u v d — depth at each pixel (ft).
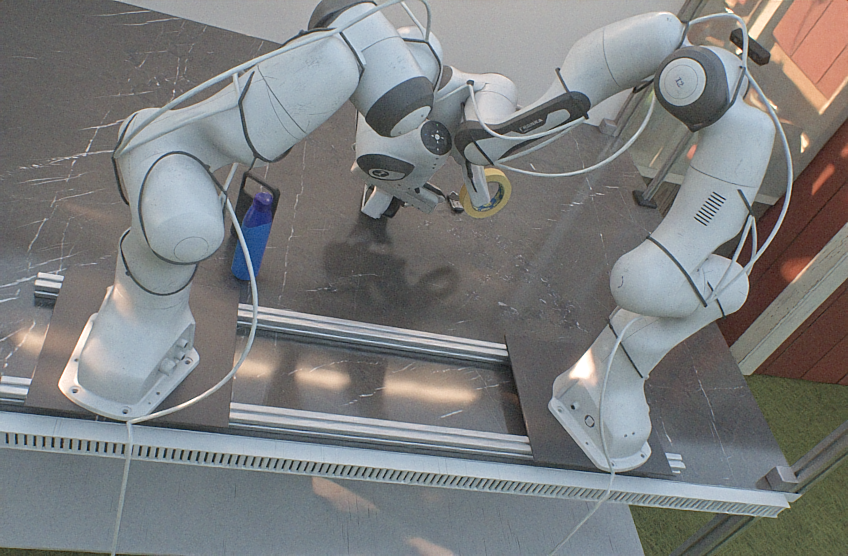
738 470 5.087
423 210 5.478
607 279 6.141
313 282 4.995
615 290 4.045
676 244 3.924
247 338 4.482
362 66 3.286
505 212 6.330
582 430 4.651
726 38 10.730
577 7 7.100
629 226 6.839
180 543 5.281
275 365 4.411
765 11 7.904
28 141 5.032
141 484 5.485
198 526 5.408
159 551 5.195
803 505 8.800
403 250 5.536
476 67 7.434
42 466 5.337
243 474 5.809
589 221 6.672
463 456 4.403
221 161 3.446
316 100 3.162
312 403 4.310
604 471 4.683
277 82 3.119
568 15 7.148
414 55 3.617
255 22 6.889
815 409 10.171
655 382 5.439
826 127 8.966
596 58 4.055
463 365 4.919
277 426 4.077
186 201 3.092
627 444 4.515
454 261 5.645
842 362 10.302
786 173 9.444
